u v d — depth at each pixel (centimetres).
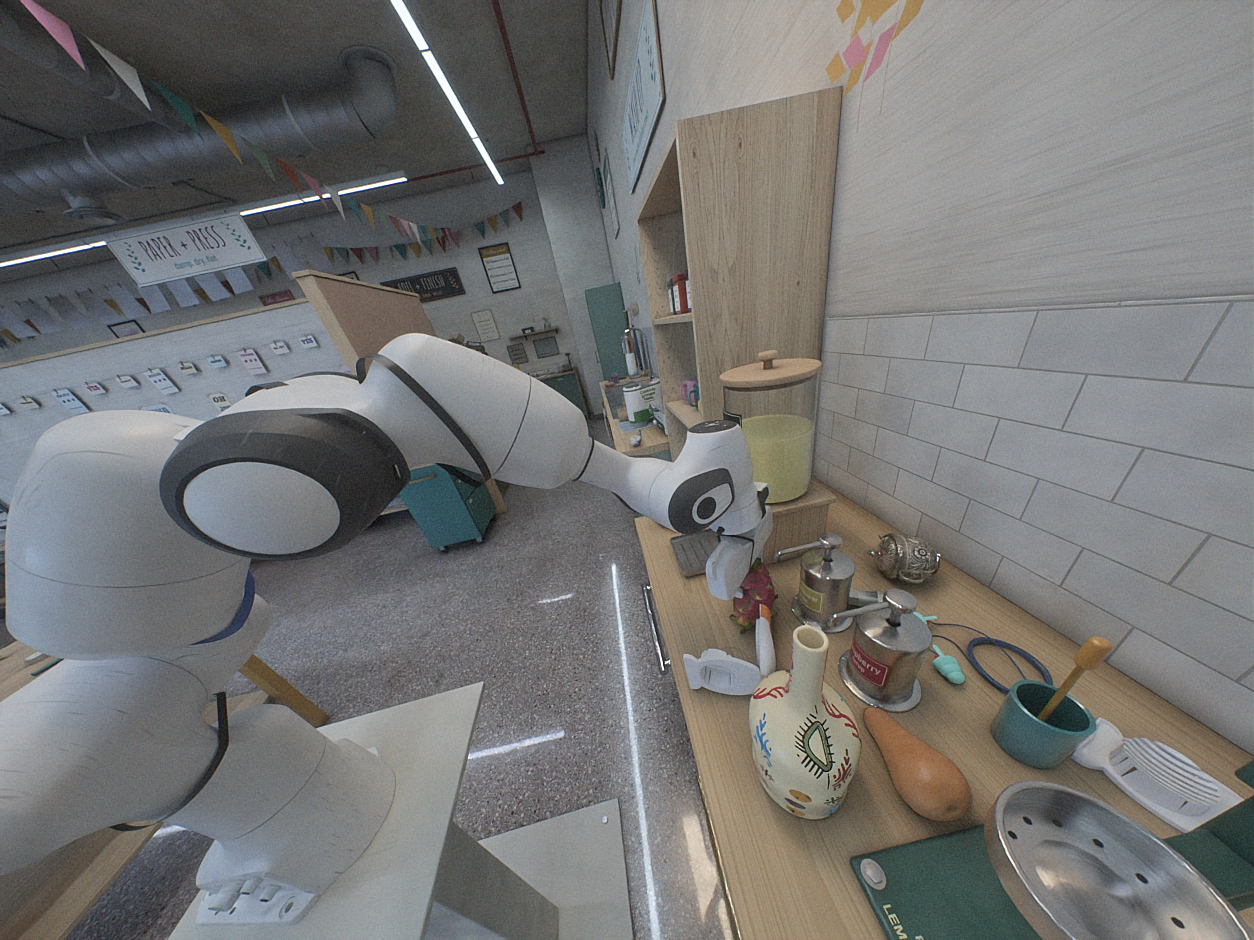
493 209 498.1
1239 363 31.0
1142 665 42.0
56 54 194.1
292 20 222.9
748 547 56.7
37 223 364.6
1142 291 35.9
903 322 62.7
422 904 38.5
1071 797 20.8
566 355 594.9
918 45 50.8
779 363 64.9
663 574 78.1
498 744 138.0
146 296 358.7
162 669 30.5
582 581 217.9
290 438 19.5
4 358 508.7
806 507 67.0
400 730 57.7
